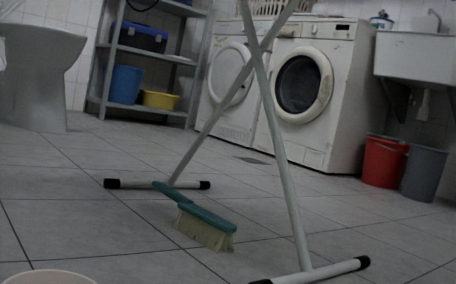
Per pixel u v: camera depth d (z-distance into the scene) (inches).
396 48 77.66
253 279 27.95
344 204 58.67
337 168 85.60
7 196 33.28
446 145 84.28
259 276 28.64
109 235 30.45
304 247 29.10
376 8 100.08
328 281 29.82
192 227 33.87
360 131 88.34
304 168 87.66
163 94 111.54
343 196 64.63
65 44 66.71
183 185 48.91
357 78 83.35
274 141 31.92
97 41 108.40
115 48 98.69
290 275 27.39
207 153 81.60
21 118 66.85
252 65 38.37
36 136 62.57
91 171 48.52
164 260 28.19
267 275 29.06
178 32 124.23
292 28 93.06
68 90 106.59
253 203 49.31
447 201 80.01
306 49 87.35
